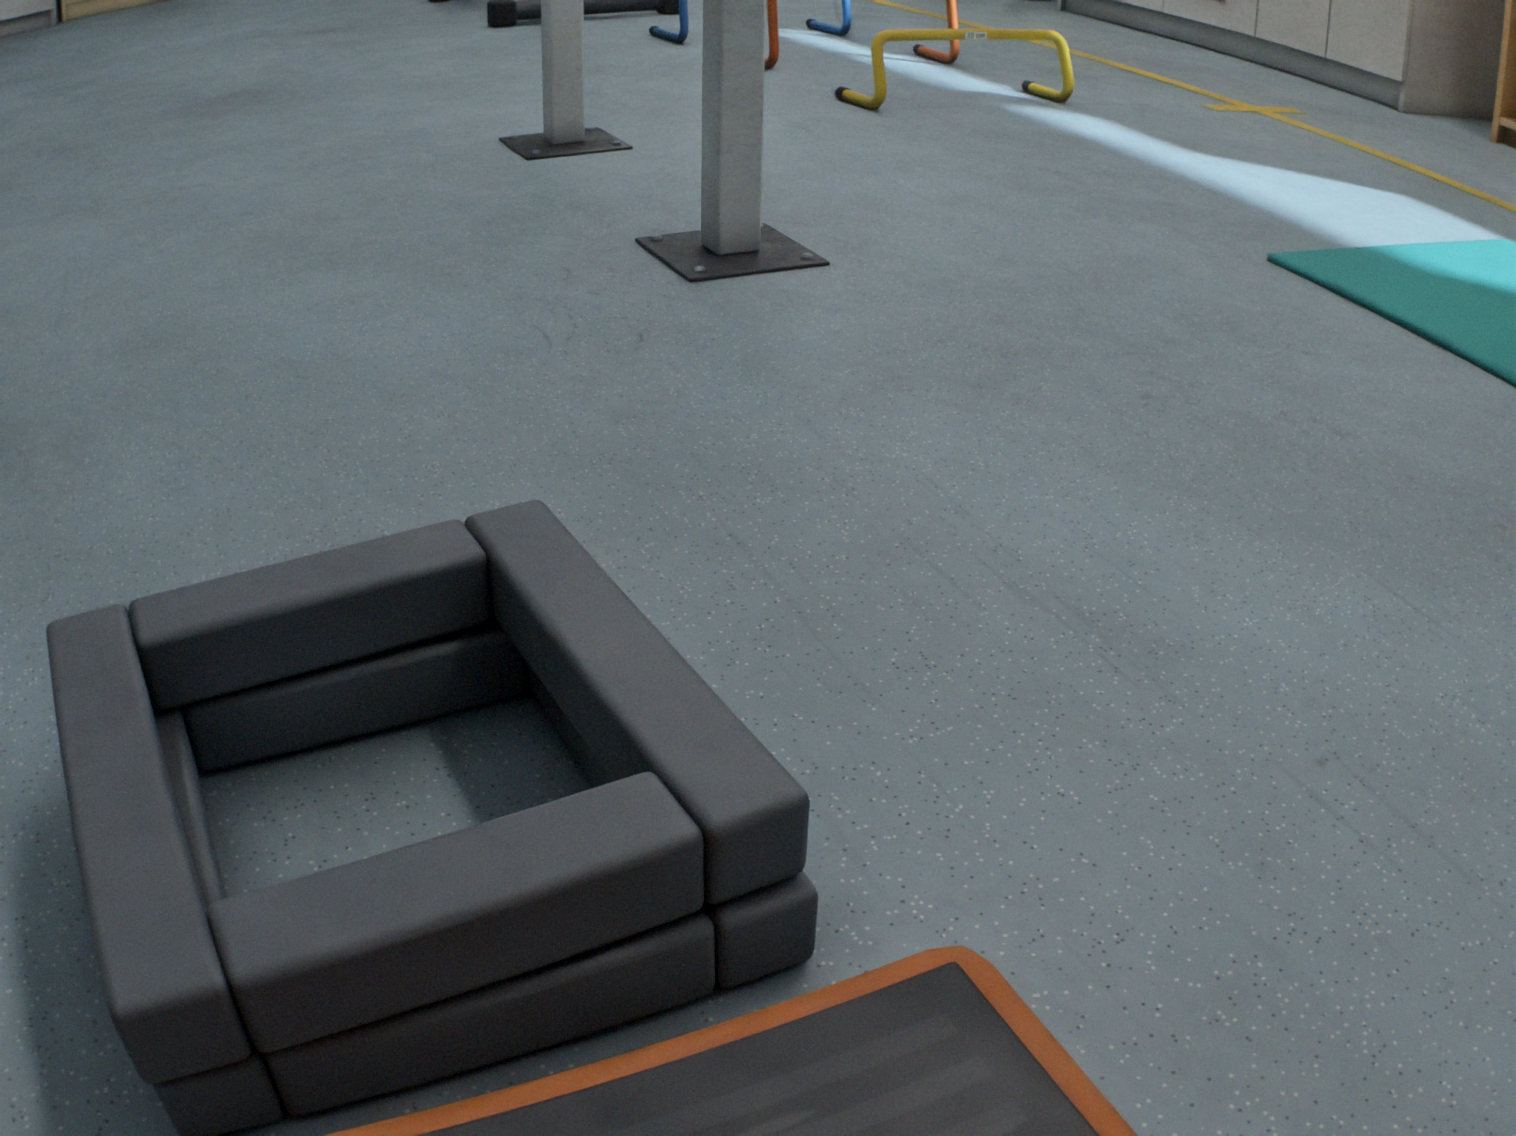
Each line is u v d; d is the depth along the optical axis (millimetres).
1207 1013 557
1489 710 755
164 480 1000
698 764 561
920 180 1837
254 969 446
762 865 550
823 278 1432
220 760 684
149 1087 500
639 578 884
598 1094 351
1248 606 865
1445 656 810
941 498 991
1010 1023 382
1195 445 1087
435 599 707
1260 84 2983
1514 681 783
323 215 1672
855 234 1585
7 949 559
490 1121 340
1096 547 931
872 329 1298
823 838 667
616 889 513
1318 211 1851
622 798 541
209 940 458
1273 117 2554
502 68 2691
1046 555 920
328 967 458
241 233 1613
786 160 1920
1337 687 781
